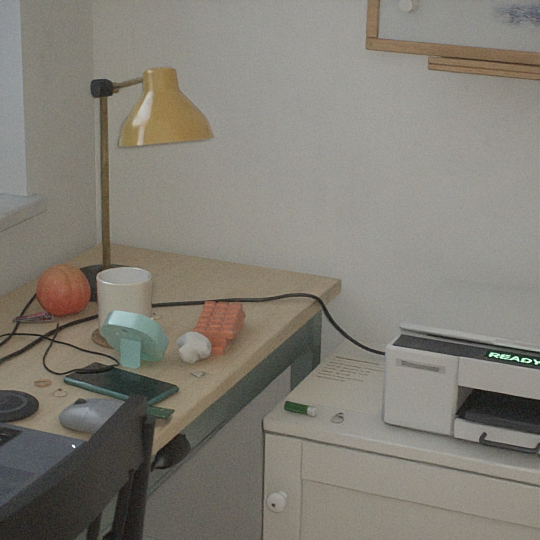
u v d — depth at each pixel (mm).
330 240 2367
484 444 1936
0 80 2260
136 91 2430
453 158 2237
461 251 2279
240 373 1986
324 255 2380
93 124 2479
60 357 1992
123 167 2486
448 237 2281
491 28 2137
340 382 2189
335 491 2058
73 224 2465
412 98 2235
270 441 2069
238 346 2048
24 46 2234
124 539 1595
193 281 2323
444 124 2226
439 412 1993
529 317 2069
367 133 2283
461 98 2203
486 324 2037
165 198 2470
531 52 2120
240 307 2113
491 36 2140
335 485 2047
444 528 2004
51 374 1932
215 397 1913
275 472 2082
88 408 1745
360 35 2238
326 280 2344
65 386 1894
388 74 2239
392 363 1999
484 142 2209
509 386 1938
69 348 2026
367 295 2370
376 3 2192
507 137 2192
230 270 2383
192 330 2043
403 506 2020
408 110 2243
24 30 2227
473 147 2219
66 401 1846
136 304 2018
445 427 1996
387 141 2273
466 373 1958
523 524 1944
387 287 2351
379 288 2357
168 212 2476
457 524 1993
